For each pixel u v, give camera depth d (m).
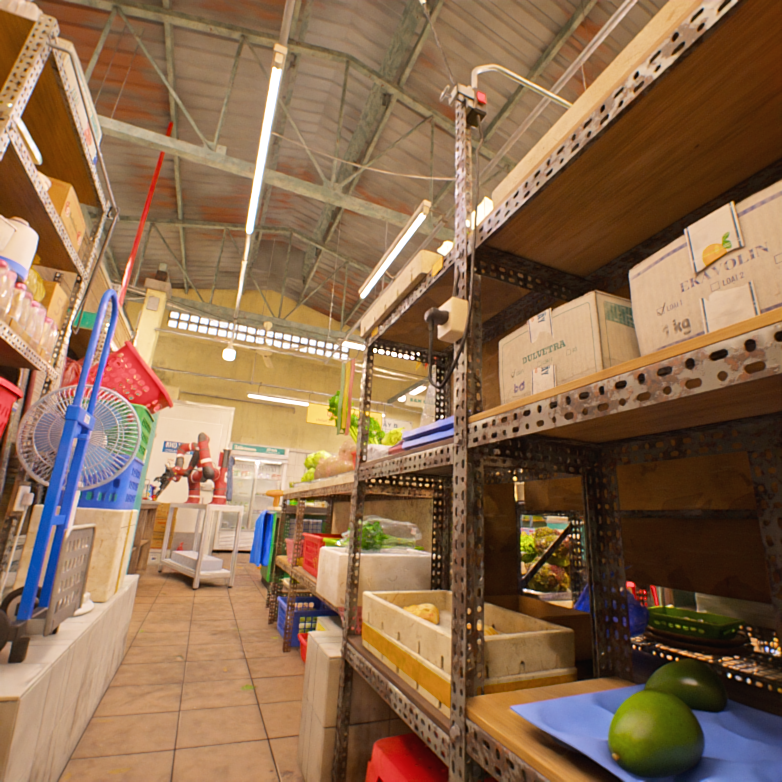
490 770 0.515
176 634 2.576
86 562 1.234
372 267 8.102
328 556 1.400
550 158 0.606
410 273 1.130
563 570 1.991
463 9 3.998
